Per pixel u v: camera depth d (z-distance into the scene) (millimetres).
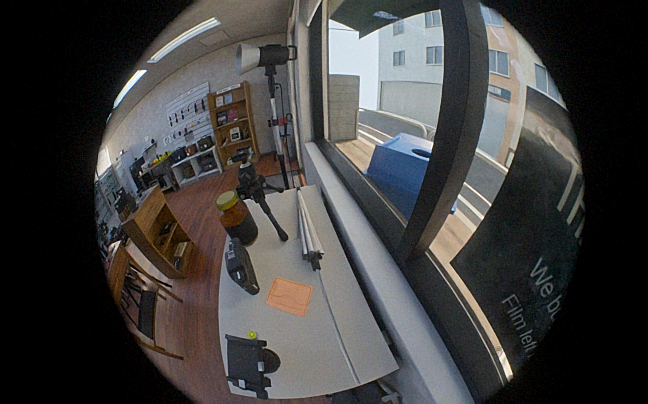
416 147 826
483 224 148
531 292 51
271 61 468
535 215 66
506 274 102
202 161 2192
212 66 1360
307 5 379
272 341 215
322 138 1008
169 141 1697
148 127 1129
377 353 202
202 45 763
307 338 232
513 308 72
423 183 213
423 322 214
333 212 535
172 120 1496
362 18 1040
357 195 494
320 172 674
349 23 1246
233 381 70
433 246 1215
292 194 619
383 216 418
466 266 179
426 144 849
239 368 97
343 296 313
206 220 1450
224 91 1763
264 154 2941
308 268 370
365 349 212
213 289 840
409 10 558
